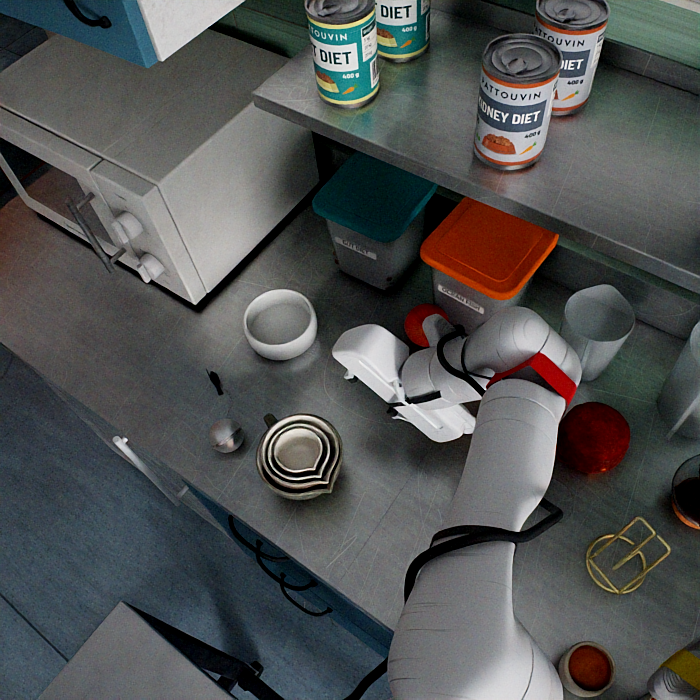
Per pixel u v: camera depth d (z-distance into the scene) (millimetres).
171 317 1102
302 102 762
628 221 626
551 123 711
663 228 619
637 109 715
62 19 742
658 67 727
